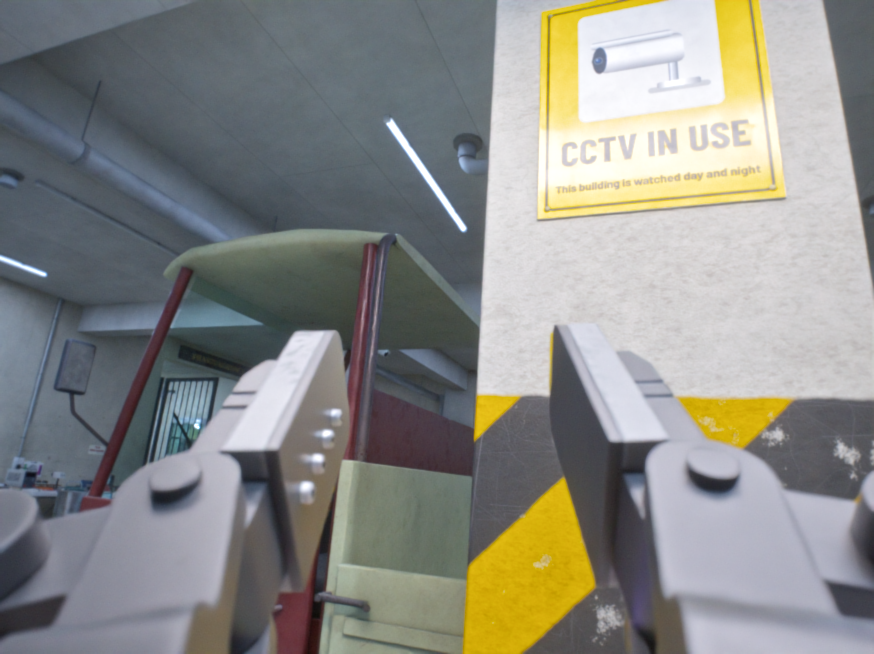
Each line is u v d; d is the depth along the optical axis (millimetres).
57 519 58
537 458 667
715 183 687
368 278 1385
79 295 5779
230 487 55
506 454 681
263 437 65
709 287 657
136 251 4446
